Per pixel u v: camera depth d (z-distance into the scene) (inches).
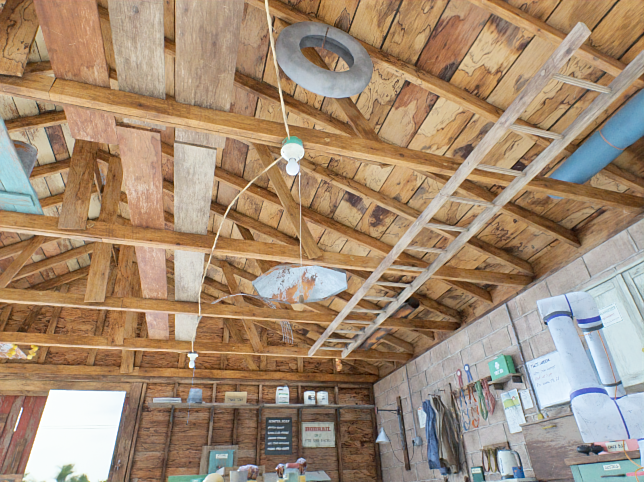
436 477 186.50
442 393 188.55
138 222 112.11
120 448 205.43
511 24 95.93
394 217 156.96
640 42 91.03
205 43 69.65
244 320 207.51
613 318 105.09
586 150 101.83
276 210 175.03
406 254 170.36
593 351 83.45
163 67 72.92
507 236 146.94
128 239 111.13
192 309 155.82
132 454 205.61
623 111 93.62
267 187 166.88
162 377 228.55
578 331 125.99
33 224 105.38
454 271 142.09
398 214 148.84
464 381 175.74
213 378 236.38
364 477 235.83
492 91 109.44
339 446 237.36
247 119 82.21
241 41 119.77
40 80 71.89
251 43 119.28
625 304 102.31
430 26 101.44
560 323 82.75
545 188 100.99
